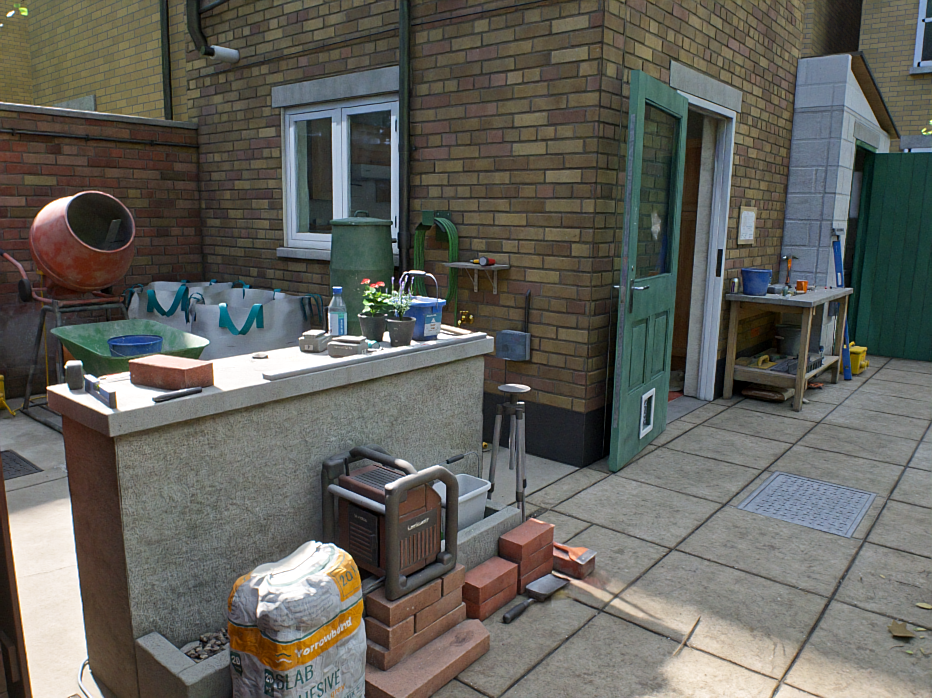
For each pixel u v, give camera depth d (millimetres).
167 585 1838
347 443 2272
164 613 1841
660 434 4418
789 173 6031
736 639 2252
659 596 2510
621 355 3608
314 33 4705
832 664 2121
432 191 4225
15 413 4563
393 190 4474
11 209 4786
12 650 1726
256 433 1995
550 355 3841
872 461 3964
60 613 2314
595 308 3688
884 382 5956
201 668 1669
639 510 3253
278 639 1503
